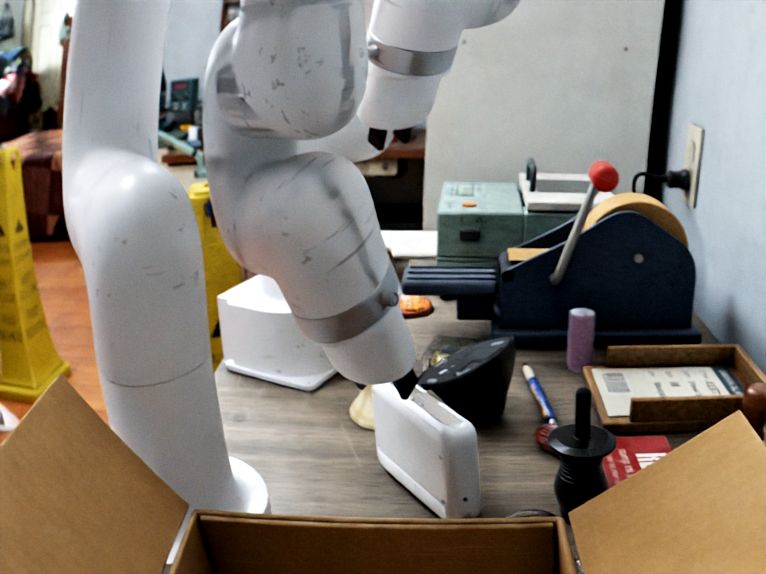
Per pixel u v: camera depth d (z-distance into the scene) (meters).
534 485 0.609
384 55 0.522
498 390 0.665
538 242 0.909
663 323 0.924
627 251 0.880
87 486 0.243
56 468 0.227
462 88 1.133
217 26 2.786
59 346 2.217
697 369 0.842
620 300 0.897
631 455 0.638
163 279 0.303
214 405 0.359
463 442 0.516
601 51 1.188
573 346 0.819
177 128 2.803
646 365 0.834
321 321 0.424
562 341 0.875
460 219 0.948
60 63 4.963
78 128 0.321
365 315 0.438
